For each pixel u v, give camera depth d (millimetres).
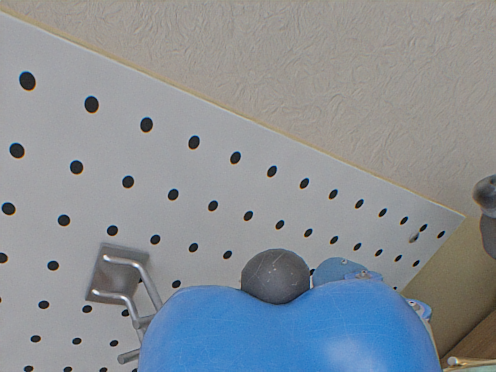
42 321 234
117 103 168
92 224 202
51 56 149
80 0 157
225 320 94
